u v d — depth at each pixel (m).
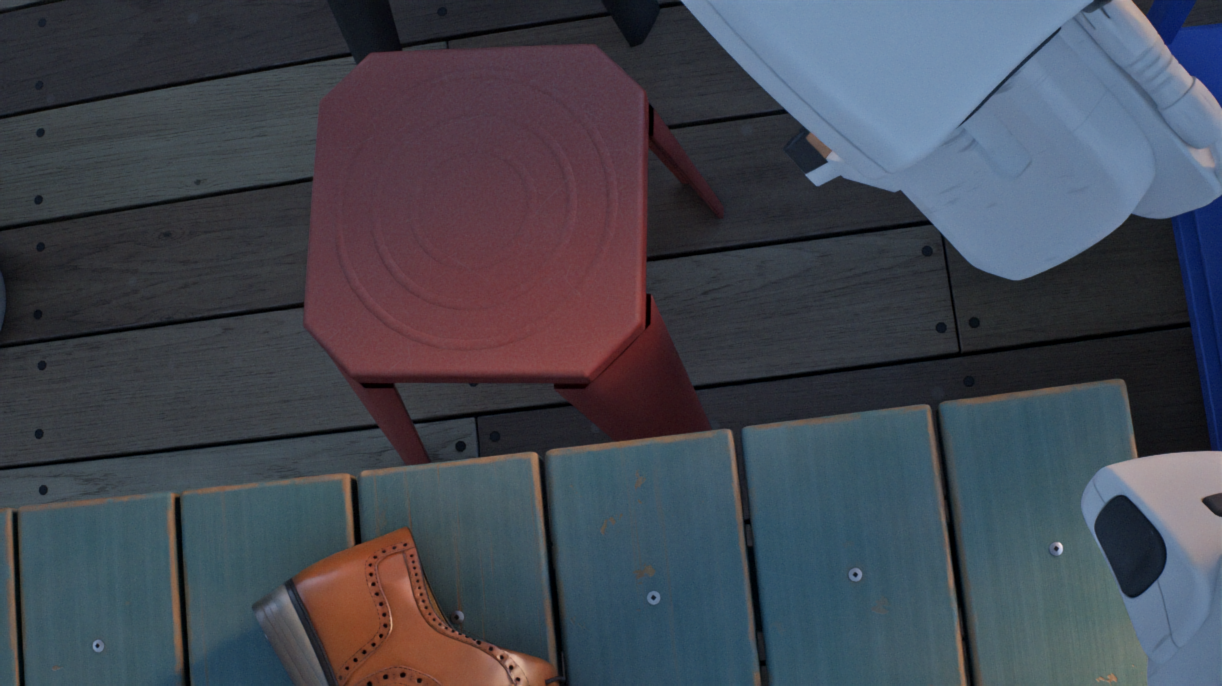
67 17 1.698
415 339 1.073
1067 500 0.703
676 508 0.730
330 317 1.086
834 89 0.237
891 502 0.715
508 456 0.749
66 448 1.578
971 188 0.353
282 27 1.650
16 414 1.595
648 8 1.556
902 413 0.724
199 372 1.574
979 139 0.341
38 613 0.766
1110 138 0.312
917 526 0.711
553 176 1.085
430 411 1.527
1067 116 0.311
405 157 1.105
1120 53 0.300
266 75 1.639
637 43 1.578
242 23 1.659
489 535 0.741
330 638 0.674
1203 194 0.317
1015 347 1.469
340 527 0.752
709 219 1.528
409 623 0.679
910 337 1.472
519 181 1.088
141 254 1.614
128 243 1.619
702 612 0.717
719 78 1.561
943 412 0.722
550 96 1.099
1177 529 0.407
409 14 1.630
